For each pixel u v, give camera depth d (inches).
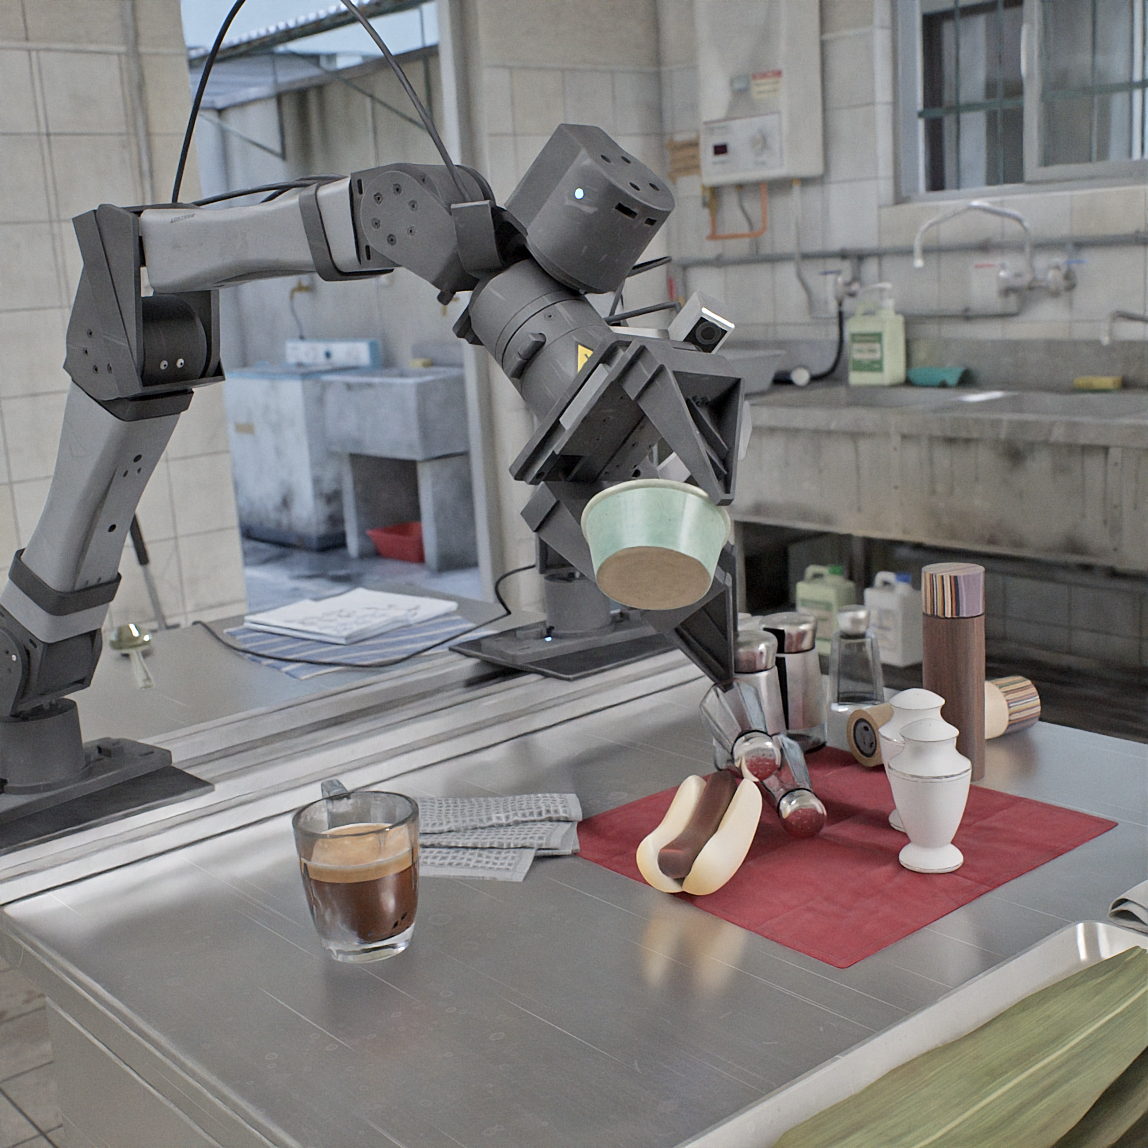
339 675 63.40
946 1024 31.68
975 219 156.49
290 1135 29.79
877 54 162.49
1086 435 123.10
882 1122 26.22
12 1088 94.68
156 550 151.01
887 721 47.63
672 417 29.44
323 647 68.12
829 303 173.12
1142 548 121.24
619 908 39.12
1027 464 127.95
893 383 161.73
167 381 39.32
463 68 171.91
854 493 142.89
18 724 43.85
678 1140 28.77
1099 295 147.43
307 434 263.55
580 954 36.69
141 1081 35.51
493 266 32.66
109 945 38.89
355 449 251.64
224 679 63.95
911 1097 26.87
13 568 42.18
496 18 170.26
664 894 39.79
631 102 184.63
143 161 144.68
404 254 33.29
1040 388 149.87
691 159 185.38
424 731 50.89
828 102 168.12
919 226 161.90
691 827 40.05
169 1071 33.82
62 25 139.03
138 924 40.05
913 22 163.94
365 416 247.46
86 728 58.15
